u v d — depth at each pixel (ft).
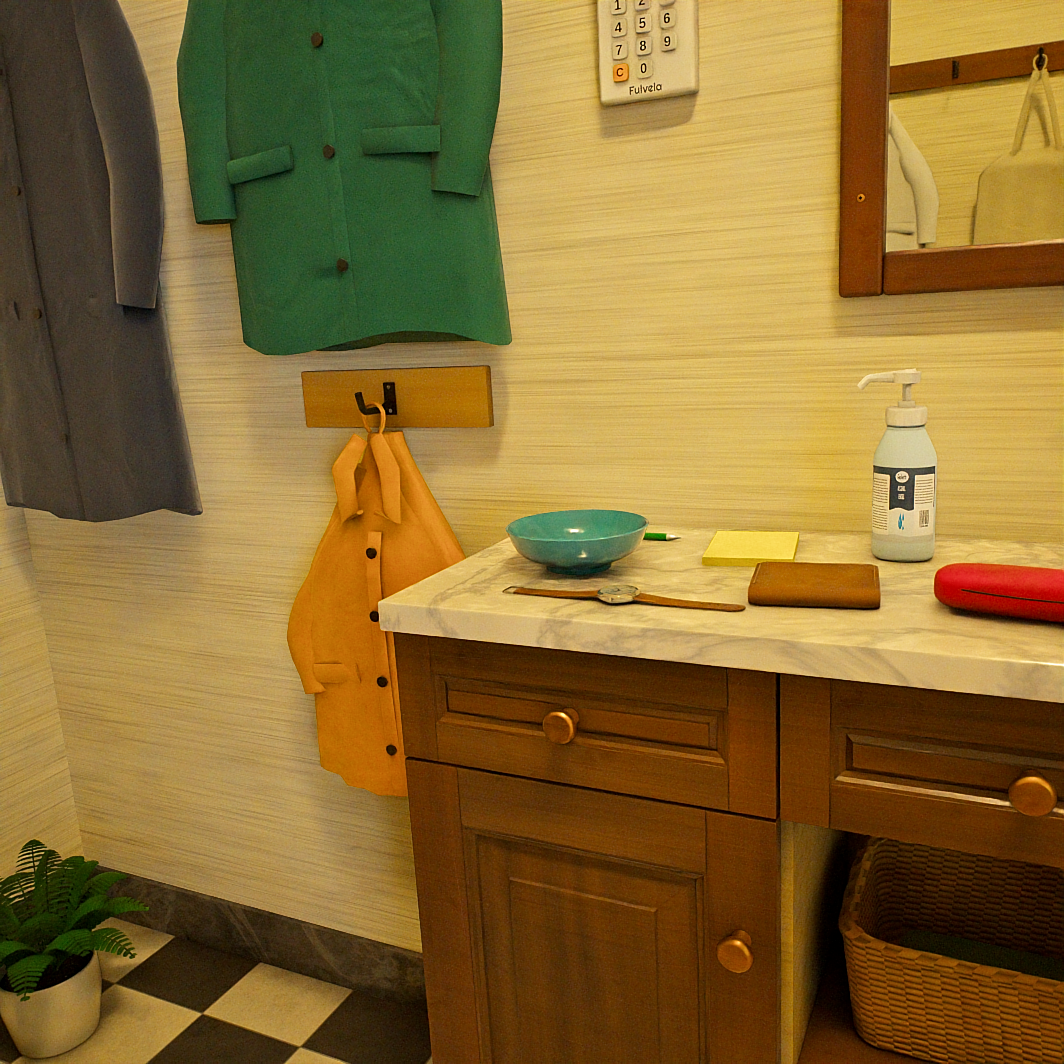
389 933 5.188
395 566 4.262
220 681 5.317
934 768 2.517
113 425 4.760
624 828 2.960
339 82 3.782
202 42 4.040
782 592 2.789
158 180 4.392
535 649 2.956
